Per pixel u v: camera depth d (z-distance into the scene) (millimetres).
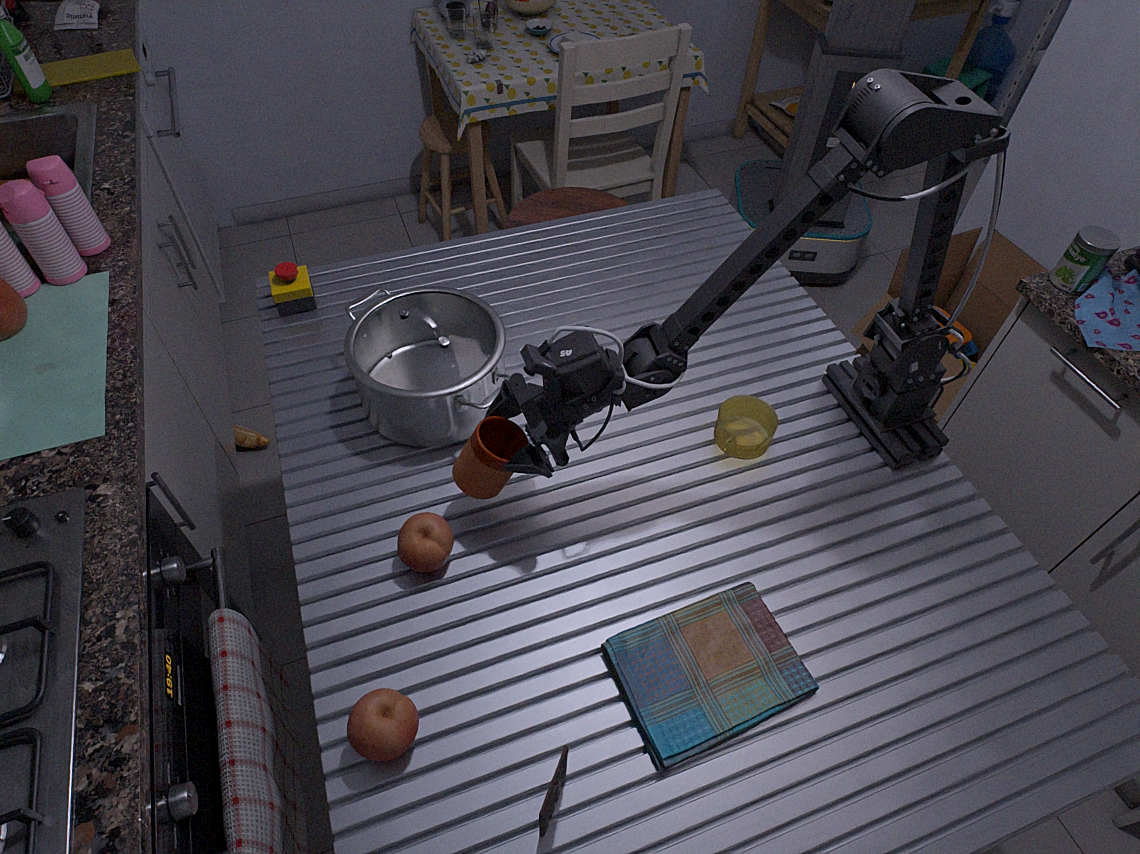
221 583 1178
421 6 2639
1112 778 862
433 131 2649
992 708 911
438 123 2687
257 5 2450
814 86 2277
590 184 2441
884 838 815
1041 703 917
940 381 1118
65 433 1145
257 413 2354
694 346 1313
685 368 935
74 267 1361
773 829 829
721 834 814
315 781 1661
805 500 1105
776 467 1144
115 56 1960
